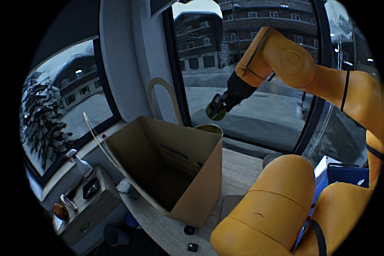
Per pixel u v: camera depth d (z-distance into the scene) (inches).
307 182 2.69
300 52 3.40
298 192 2.50
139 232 24.78
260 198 3.20
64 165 12.09
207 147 9.77
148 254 16.10
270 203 2.71
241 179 15.68
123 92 26.18
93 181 15.06
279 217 2.05
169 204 13.09
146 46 21.88
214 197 10.82
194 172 14.58
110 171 25.17
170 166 18.81
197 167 13.13
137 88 29.93
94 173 17.57
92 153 19.74
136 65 27.04
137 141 13.72
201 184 6.28
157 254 17.11
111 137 10.08
